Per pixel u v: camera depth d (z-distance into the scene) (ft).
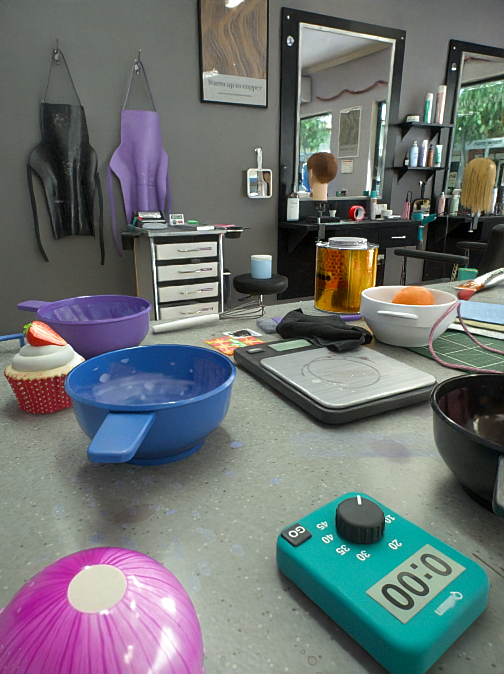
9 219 8.278
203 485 1.096
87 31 8.101
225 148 9.760
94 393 1.321
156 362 1.435
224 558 0.885
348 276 2.457
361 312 2.067
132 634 0.488
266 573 0.852
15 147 8.045
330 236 10.460
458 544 0.924
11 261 8.463
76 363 1.462
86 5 8.001
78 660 0.462
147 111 8.756
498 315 2.308
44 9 7.751
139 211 8.778
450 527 0.969
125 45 8.420
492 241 7.290
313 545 0.822
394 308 1.905
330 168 9.396
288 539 0.827
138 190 9.008
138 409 1.034
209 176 9.756
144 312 1.806
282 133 10.210
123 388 1.395
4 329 8.702
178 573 0.852
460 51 11.900
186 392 1.426
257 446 1.259
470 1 11.709
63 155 8.265
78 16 7.988
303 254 11.294
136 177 8.997
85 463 1.182
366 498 0.944
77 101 8.295
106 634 0.479
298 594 0.810
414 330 1.921
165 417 1.060
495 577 0.850
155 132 8.961
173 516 0.995
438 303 2.151
